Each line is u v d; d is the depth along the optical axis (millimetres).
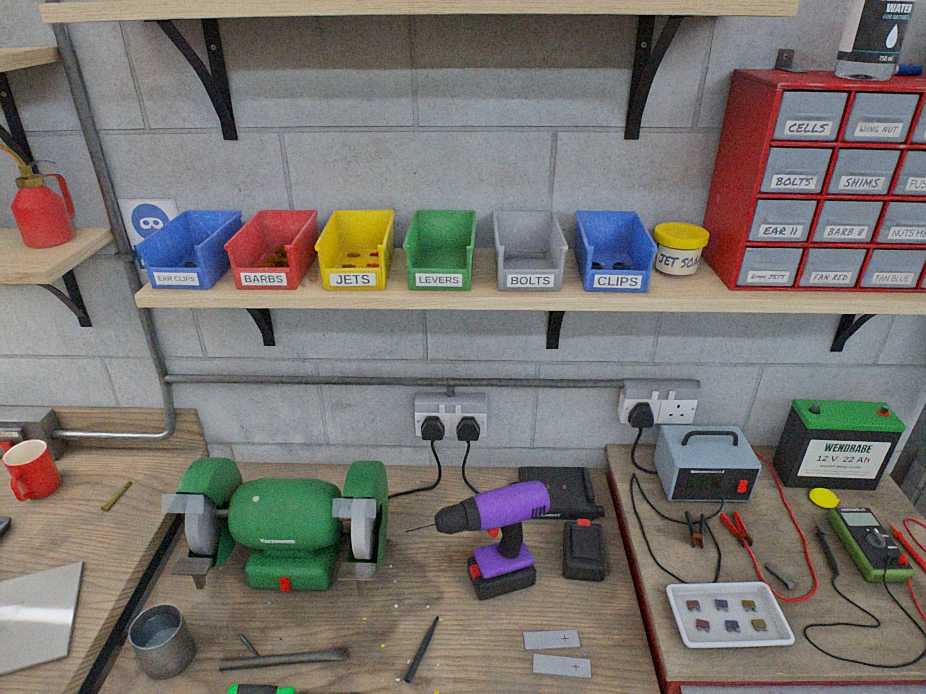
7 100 953
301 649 960
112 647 1091
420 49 906
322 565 1038
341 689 904
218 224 1031
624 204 1021
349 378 1204
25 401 1283
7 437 1231
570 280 946
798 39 881
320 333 1172
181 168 1011
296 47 909
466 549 1135
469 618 1009
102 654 1060
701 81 917
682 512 1118
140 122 972
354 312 1145
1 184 1032
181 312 1156
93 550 1069
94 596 986
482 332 1160
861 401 1139
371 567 979
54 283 1131
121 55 920
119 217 1044
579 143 971
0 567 1033
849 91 766
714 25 876
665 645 889
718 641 888
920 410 1226
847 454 1114
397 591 1055
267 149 991
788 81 769
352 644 968
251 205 1041
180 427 1280
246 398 1259
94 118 970
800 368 1181
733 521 1097
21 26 900
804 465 1136
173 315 1160
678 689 894
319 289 923
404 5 683
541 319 1141
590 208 1027
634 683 909
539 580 1074
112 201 1025
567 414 1256
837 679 848
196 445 1305
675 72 911
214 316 1159
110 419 1275
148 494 1191
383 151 987
